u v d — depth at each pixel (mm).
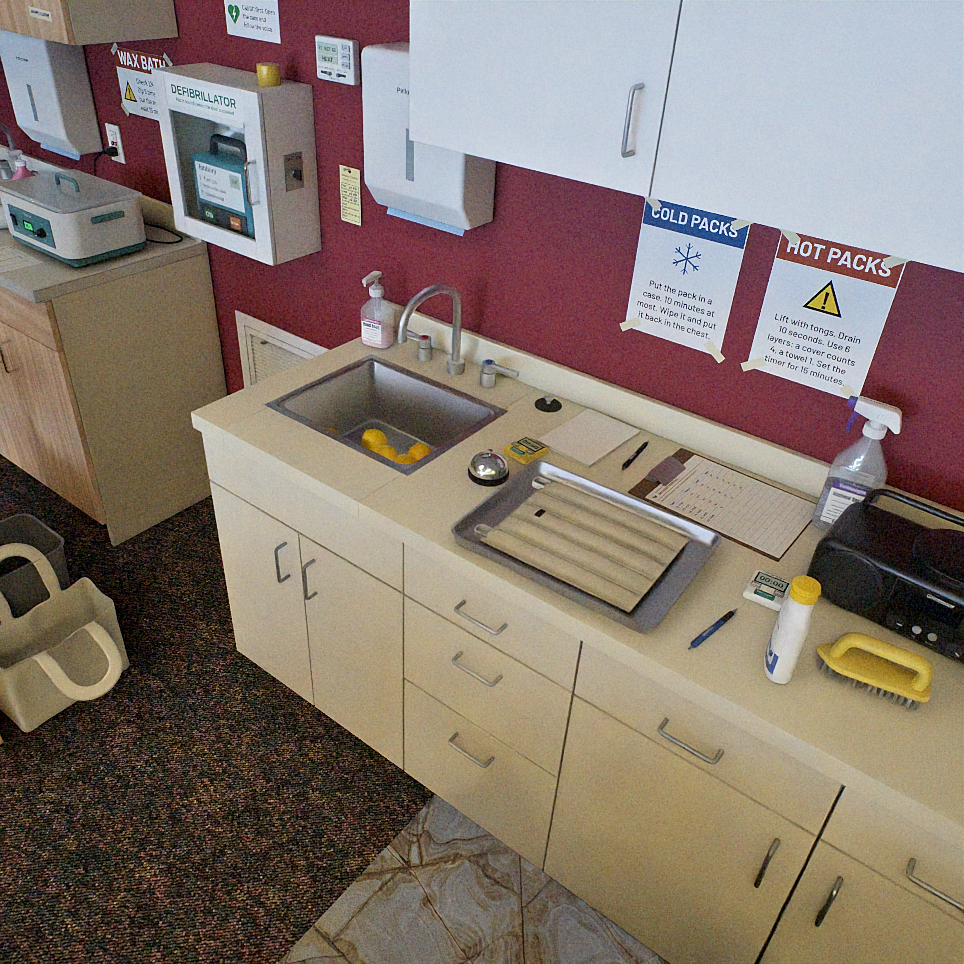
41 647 2248
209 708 2238
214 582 2647
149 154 2596
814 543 1562
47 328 2320
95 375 2468
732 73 1150
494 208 1890
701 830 1421
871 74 1050
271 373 2700
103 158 2760
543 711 1549
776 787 1272
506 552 1470
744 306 1629
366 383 2109
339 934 1000
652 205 1653
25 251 2455
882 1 1011
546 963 984
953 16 976
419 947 992
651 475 1716
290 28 2029
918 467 1556
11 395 2695
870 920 1271
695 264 1651
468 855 1092
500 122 1406
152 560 2719
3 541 2303
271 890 1838
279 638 2087
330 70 1978
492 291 1997
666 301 1725
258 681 2323
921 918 1208
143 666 2348
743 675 1279
